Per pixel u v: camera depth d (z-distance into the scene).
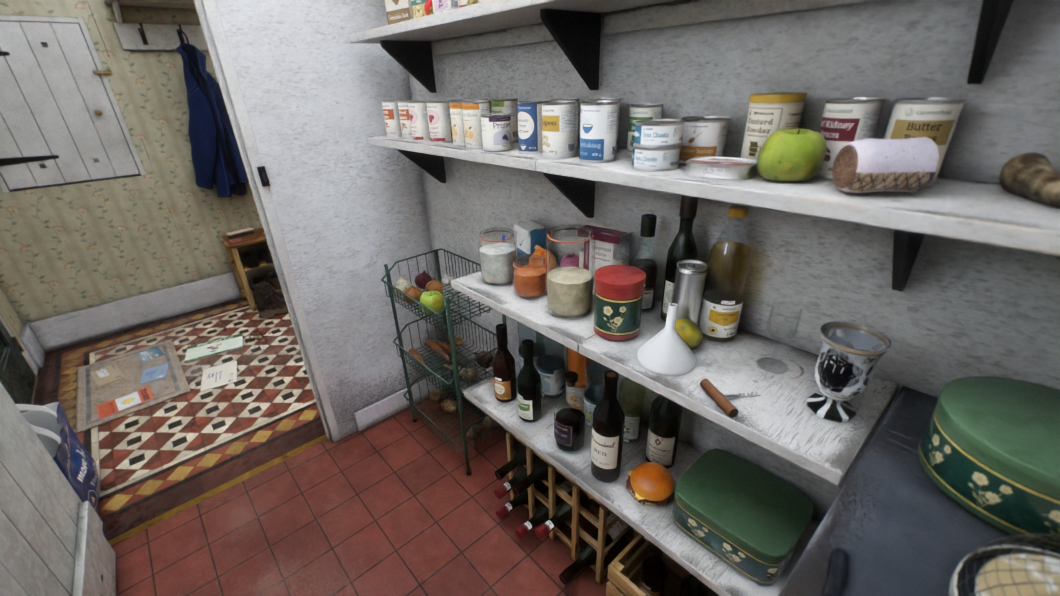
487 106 1.124
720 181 0.701
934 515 0.558
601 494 1.073
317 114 1.480
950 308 0.708
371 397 1.970
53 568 1.073
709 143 0.812
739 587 0.868
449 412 1.871
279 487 1.710
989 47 0.542
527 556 1.425
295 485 1.716
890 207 0.538
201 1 1.225
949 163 0.656
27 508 1.066
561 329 1.006
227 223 3.116
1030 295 0.637
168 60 2.660
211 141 2.751
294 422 2.041
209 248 3.092
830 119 0.665
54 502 1.207
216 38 1.253
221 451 1.894
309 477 1.749
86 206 2.623
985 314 0.679
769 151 0.663
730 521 0.889
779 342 0.924
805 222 0.822
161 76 2.662
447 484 1.692
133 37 2.521
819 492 0.971
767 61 0.785
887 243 0.741
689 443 1.202
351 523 1.557
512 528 1.516
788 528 0.870
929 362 0.750
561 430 1.162
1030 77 0.575
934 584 0.484
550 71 1.148
